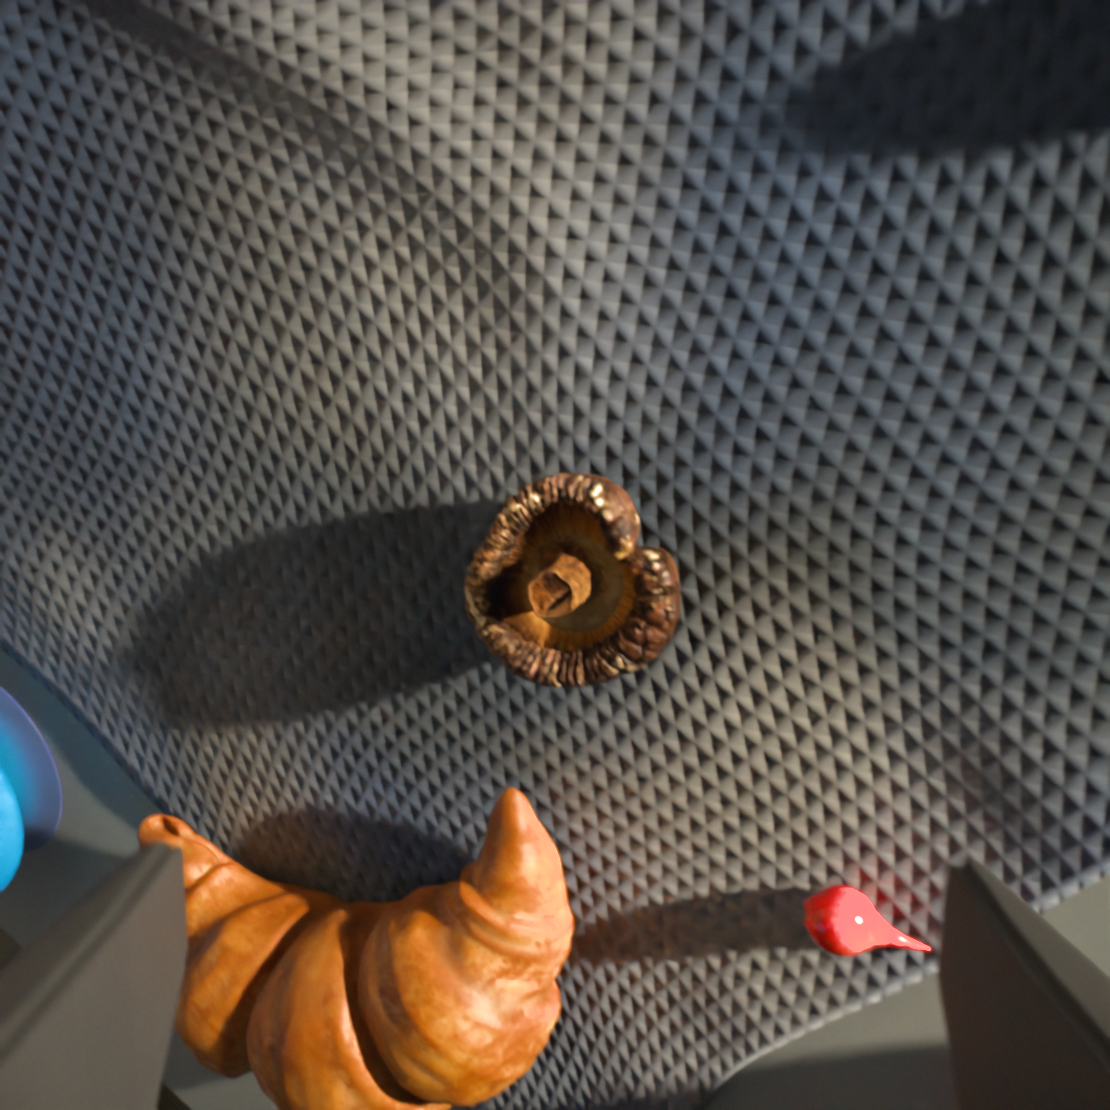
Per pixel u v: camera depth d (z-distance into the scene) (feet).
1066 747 0.768
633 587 0.815
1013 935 0.310
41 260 0.953
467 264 0.806
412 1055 0.925
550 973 0.950
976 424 0.721
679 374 0.782
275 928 1.034
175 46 0.823
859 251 0.707
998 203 0.668
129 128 0.871
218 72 0.818
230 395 0.934
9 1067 0.255
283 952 1.030
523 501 0.794
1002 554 0.747
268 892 1.086
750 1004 0.967
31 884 1.328
